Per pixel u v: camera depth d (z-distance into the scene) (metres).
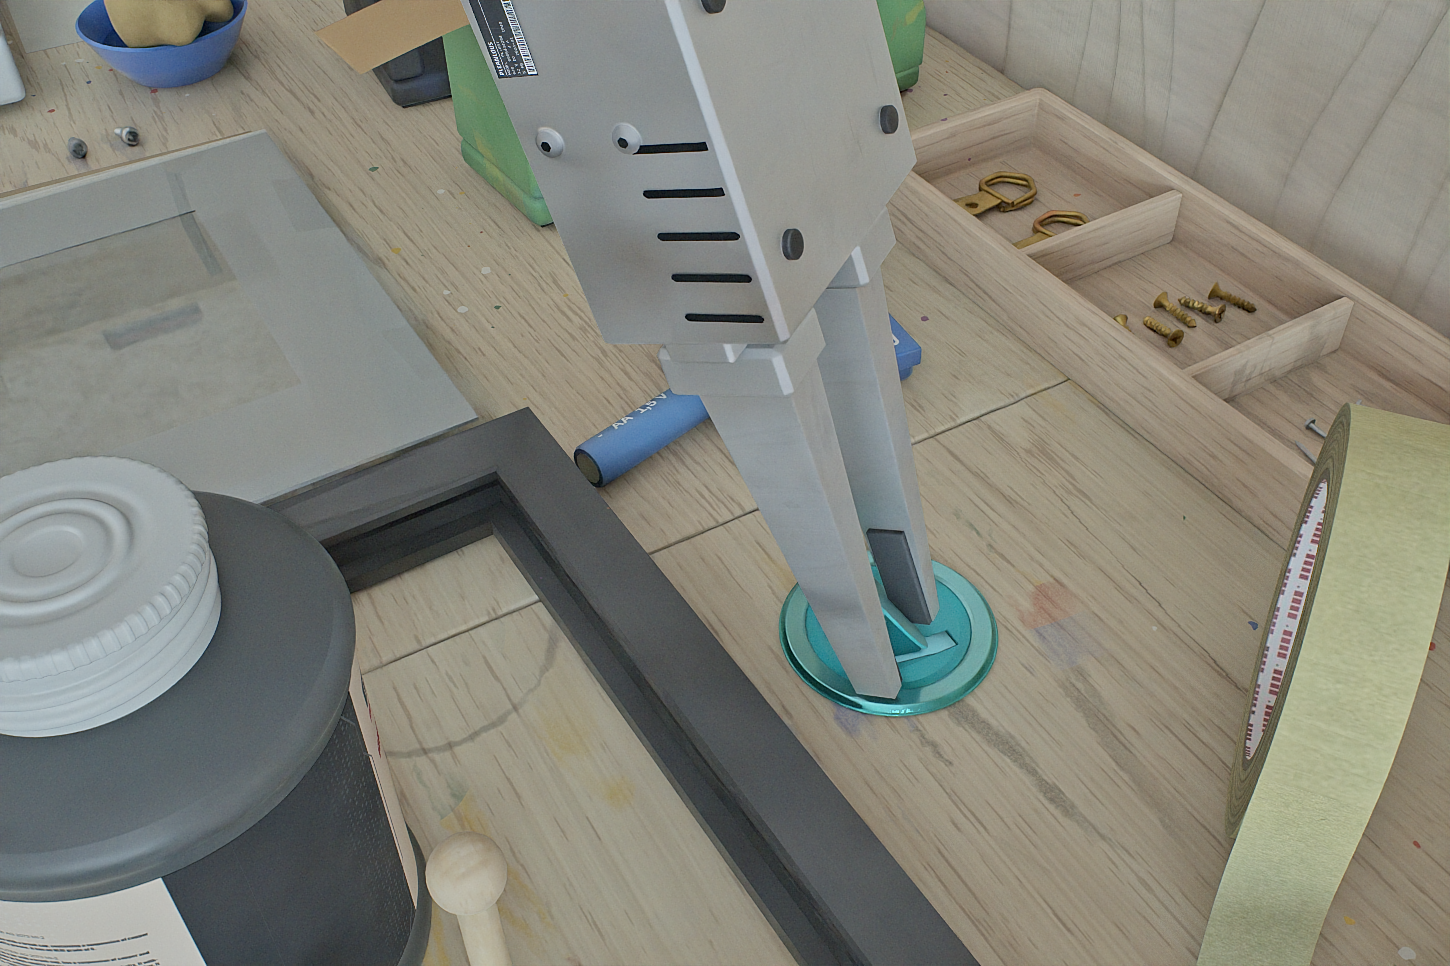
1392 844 0.341
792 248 0.273
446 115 0.604
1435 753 0.360
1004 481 0.435
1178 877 0.336
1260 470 0.408
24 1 0.690
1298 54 0.489
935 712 0.372
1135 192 0.526
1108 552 0.413
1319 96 0.488
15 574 0.238
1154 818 0.348
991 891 0.334
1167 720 0.369
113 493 0.253
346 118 0.603
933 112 0.600
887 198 0.310
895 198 0.520
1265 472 0.407
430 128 0.596
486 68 0.512
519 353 0.485
